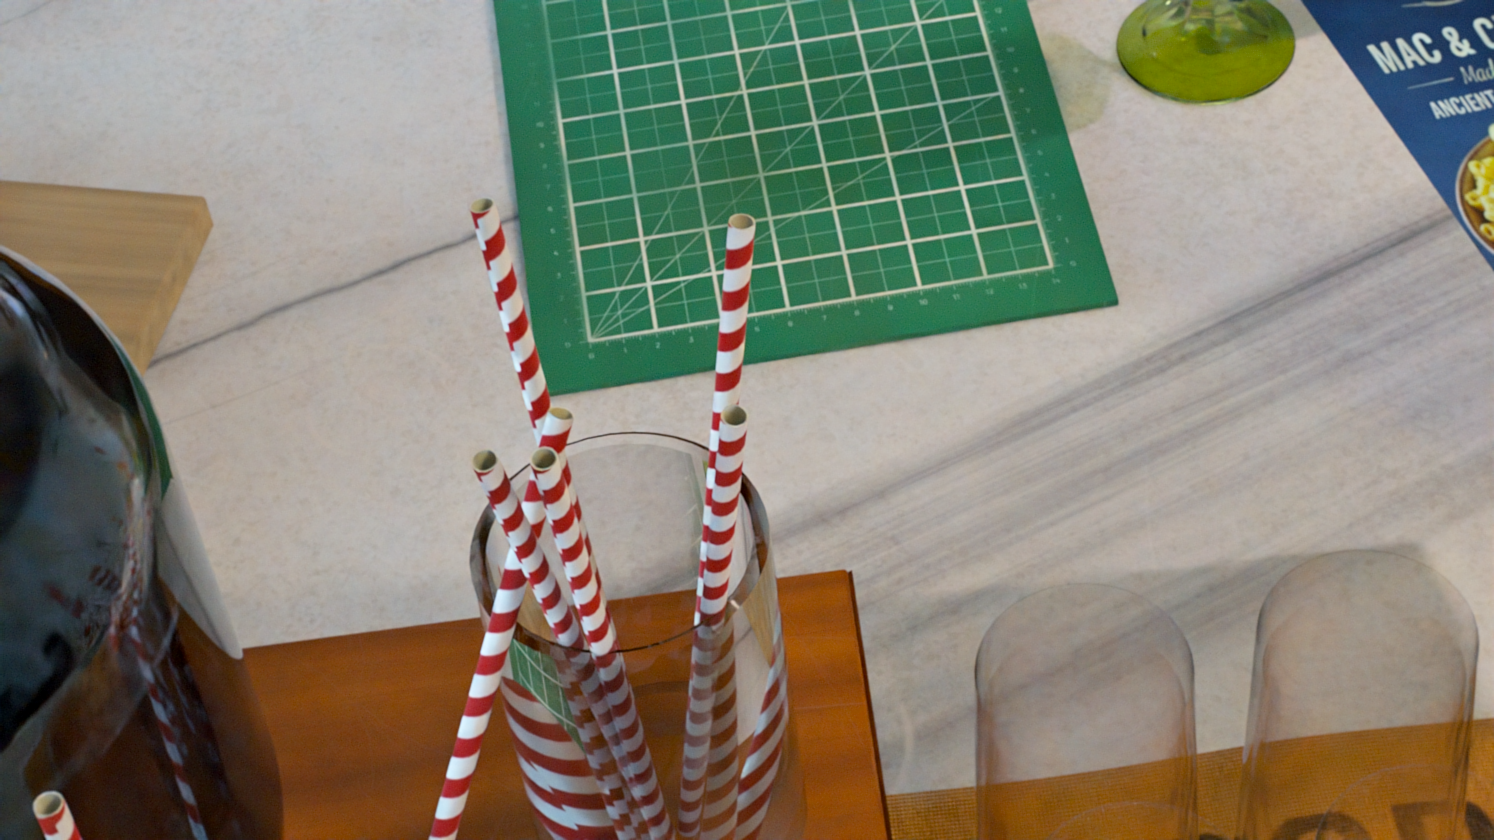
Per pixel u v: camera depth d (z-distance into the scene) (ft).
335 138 4.103
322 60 4.215
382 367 3.803
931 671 3.404
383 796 2.718
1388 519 3.491
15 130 4.174
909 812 3.272
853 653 2.778
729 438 2.110
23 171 4.115
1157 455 3.589
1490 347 3.656
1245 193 3.872
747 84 4.084
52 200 3.984
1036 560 3.498
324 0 4.304
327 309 3.882
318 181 4.048
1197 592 3.445
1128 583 3.463
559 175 3.996
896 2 4.170
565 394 3.741
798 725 2.729
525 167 4.013
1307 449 3.574
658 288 3.838
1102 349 3.712
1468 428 3.573
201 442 3.744
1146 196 3.885
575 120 4.067
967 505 3.563
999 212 3.874
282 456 3.716
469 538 3.599
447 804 2.382
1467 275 3.740
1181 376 3.670
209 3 4.323
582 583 2.207
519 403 3.740
